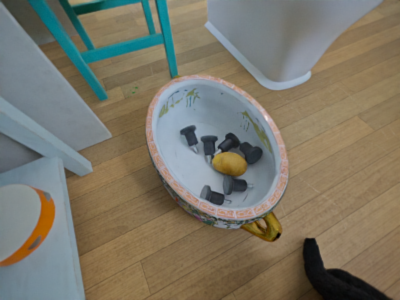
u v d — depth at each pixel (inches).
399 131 24.48
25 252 13.39
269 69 26.72
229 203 18.79
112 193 21.17
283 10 18.58
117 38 35.81
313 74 30.01
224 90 19.18
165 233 19.07
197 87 20.66
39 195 14.53
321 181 21.41
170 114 22.78
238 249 18.25
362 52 32.46
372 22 36.87
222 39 34.19
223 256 17.99
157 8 21.01
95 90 26.11
